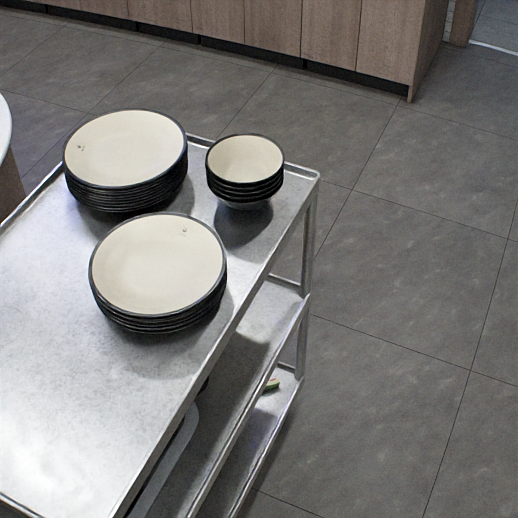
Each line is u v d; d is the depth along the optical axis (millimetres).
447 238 2370
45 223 1212
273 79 3040
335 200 2499
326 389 1961
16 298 1093
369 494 1738
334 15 2760
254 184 1139
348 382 1976
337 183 2562
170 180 1205
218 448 1277
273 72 3080
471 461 1796
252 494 1741
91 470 891
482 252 2325
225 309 1081
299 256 2312
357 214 2449
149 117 1299
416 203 2490
